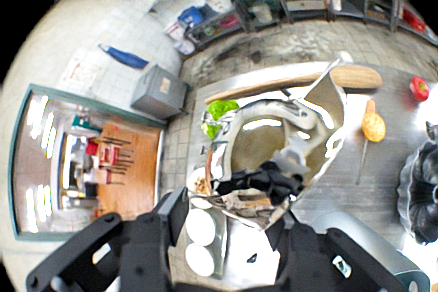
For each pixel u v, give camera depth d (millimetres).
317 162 55
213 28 1631
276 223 72
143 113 1630
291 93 376
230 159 65
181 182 1731
